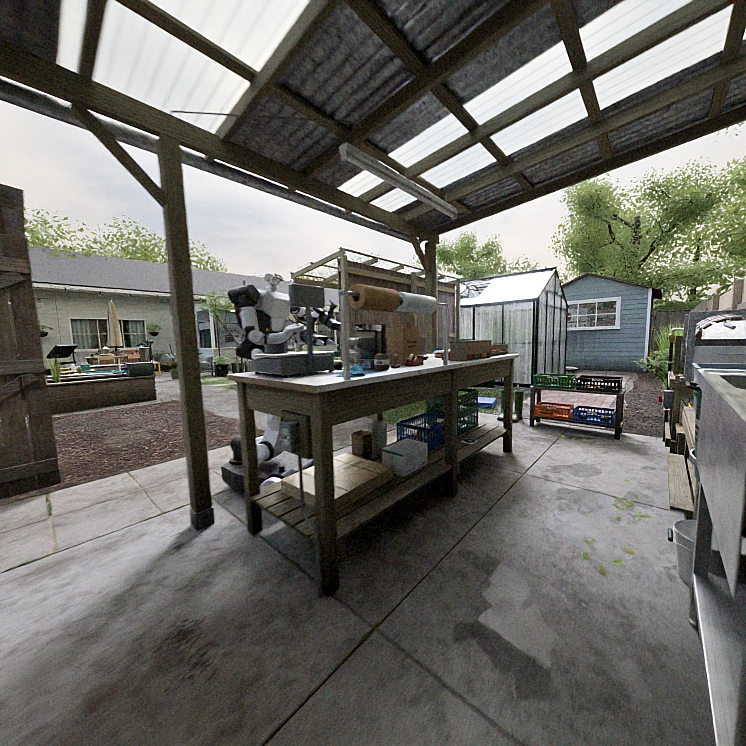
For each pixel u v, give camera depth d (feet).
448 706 2.922
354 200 8.257
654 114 6.595
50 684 3.208
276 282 6.918
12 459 7.030
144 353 22.089
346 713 2.889
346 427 12.394
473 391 9.168
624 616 3.800
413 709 2.906
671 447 8.148
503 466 8.268
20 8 3.782
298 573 4.651
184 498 7.017
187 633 3.729
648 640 3.496
